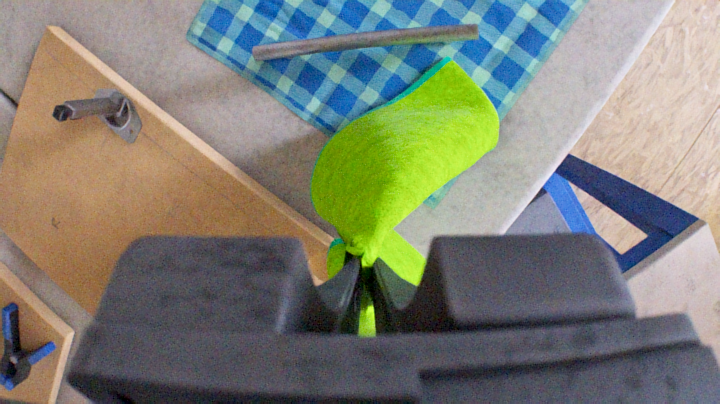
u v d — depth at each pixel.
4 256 0.435
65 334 0.433
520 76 0.309
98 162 0.356
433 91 0.315
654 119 0.967
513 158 0.328
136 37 0.338
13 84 0.367
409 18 0.308
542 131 0.320
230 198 0.348
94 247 0.383
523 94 0.314
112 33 0.340
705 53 0.896
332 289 0.099
